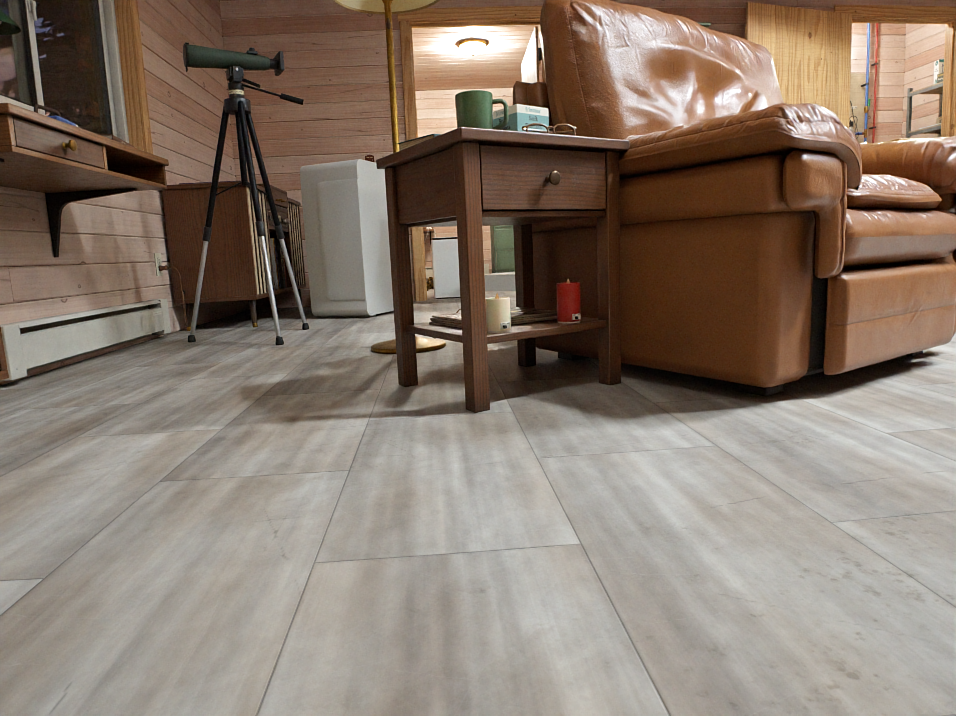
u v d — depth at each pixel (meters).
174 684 0.492
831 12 4.348
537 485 0.889
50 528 0.807
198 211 3.137
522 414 1.280
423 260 4.597
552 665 0.499
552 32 1.622
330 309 3.545
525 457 1.013
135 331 2.665
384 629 0.559
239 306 4.343
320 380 1.744
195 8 3.739
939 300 1.487
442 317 1.557
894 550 0.648
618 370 1.516
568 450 1.037
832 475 0.867
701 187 1.276
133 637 0.558
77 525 0.814
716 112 1.784
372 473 0.970
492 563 0.671
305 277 4.546
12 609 0.610
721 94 1.822
